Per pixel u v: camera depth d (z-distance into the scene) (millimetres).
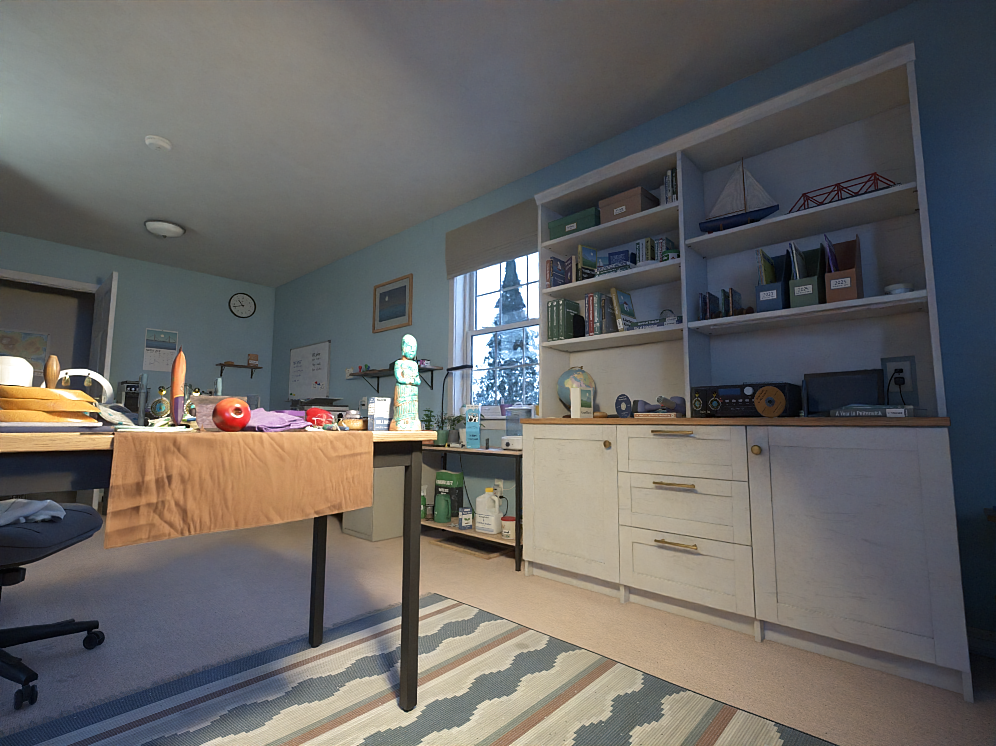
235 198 3586
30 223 4062
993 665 1553
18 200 3639
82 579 2345
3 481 761
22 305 5311
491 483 3230
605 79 2325
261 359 5792
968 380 1704
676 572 1916
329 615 1925
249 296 5703
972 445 1684
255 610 1972
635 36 2066
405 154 2985
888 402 1790
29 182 3362
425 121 2657
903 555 1457
